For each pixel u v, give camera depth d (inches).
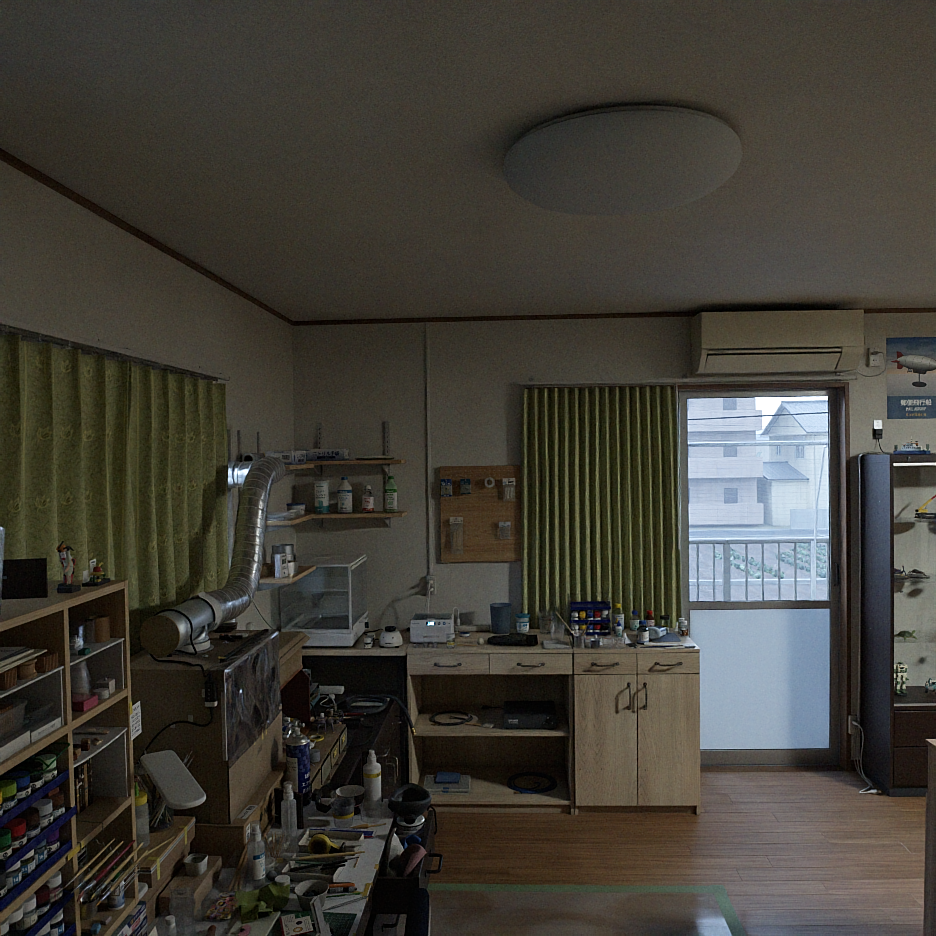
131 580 86.45
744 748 166.63
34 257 75.79
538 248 109.85
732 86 60.78
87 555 77.28
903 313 160.27
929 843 97.97
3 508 65.95
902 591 147.20
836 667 165.06
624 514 162.41
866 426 160.91
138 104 62.17
